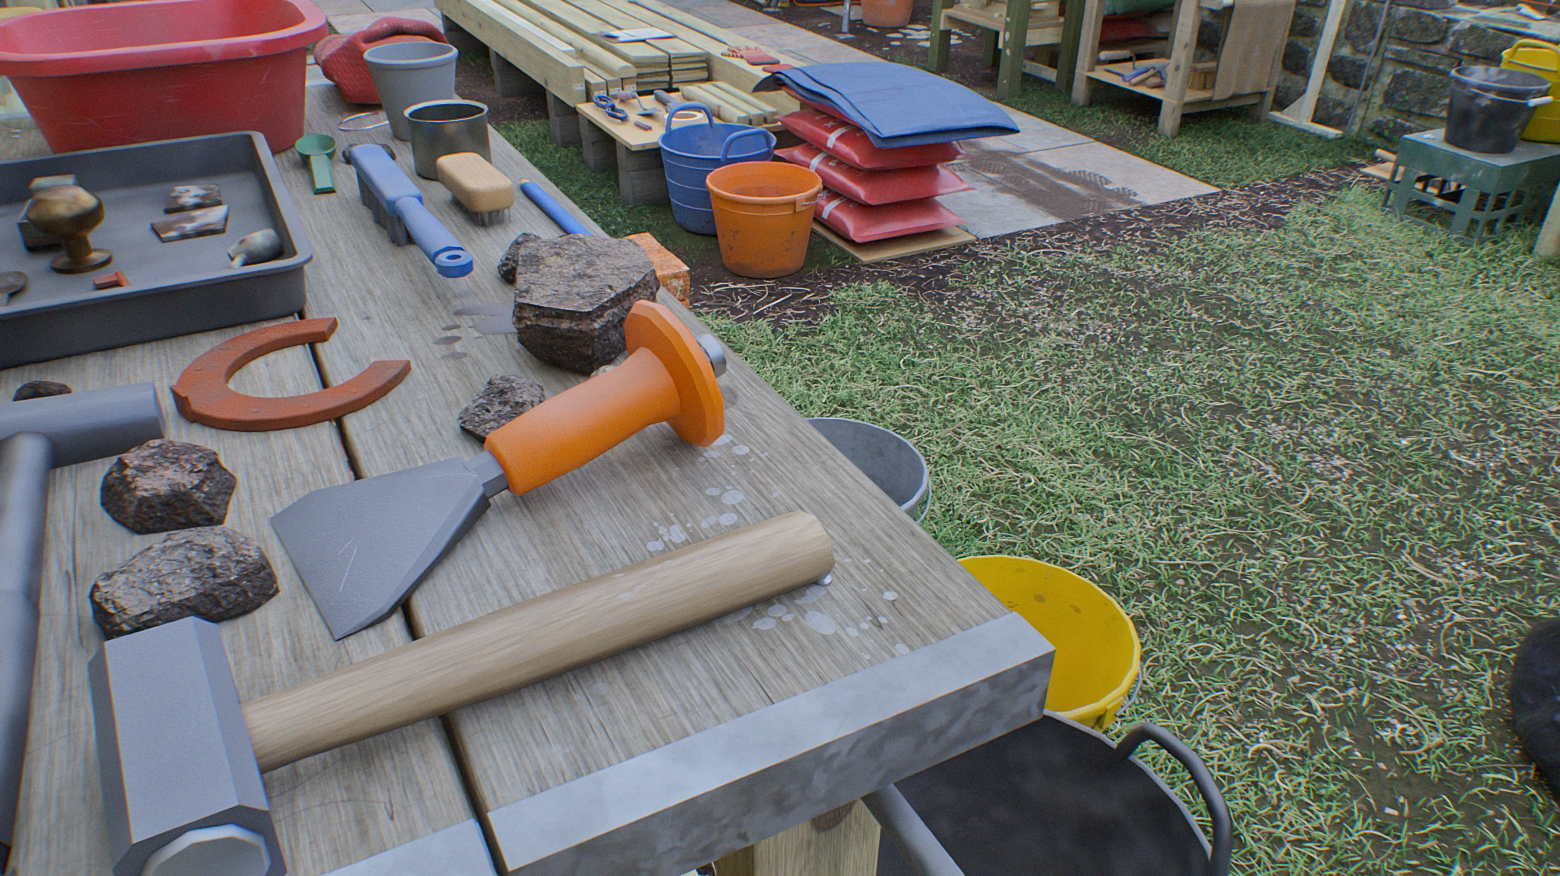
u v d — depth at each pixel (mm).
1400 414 2164
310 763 378
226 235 792
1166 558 1736
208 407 571
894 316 2487
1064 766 1076
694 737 391
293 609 447
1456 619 1631
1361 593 1681
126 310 631
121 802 312
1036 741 1084
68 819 356
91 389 602
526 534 494
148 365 627
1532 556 1765
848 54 4855
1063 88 4334
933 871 430
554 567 474
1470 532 1823
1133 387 2246
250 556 446
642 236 2209
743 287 2646
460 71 4503
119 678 353
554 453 498
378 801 365
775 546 445
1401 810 1326
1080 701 1376
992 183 3340
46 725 390
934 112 2650
